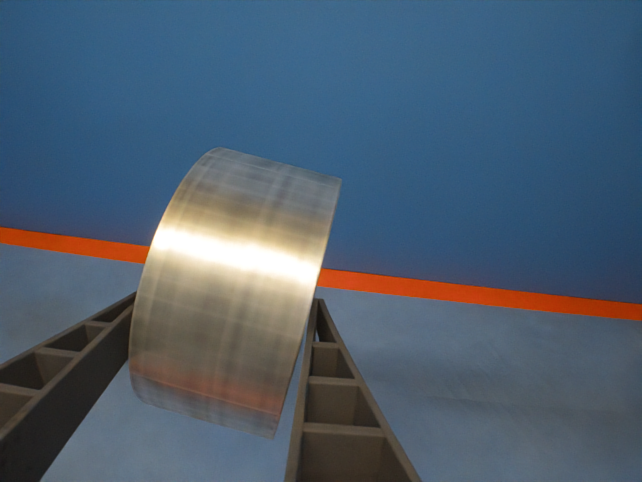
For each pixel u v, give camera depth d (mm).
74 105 453
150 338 111
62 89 441
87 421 379
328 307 519
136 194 530
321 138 448
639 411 415
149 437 373
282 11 366
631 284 529
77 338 107
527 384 441
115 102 445
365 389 91
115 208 551
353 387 93
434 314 519
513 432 396
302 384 91
